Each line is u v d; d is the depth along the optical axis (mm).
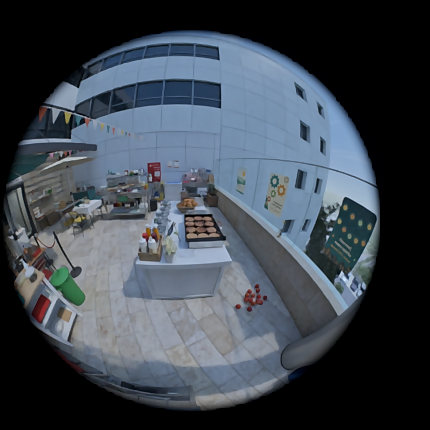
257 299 1310
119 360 548
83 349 454
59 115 1853
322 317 495
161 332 1010
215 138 4637
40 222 2209
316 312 616
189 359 722
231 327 1071
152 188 4959
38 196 2184
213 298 1491
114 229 3035
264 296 1361
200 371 581
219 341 917
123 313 1143
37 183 2009
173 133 4394
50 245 1896
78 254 1935
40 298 412
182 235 1467
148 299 1418
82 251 2049
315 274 878
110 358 527
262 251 2018
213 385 401
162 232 1402
